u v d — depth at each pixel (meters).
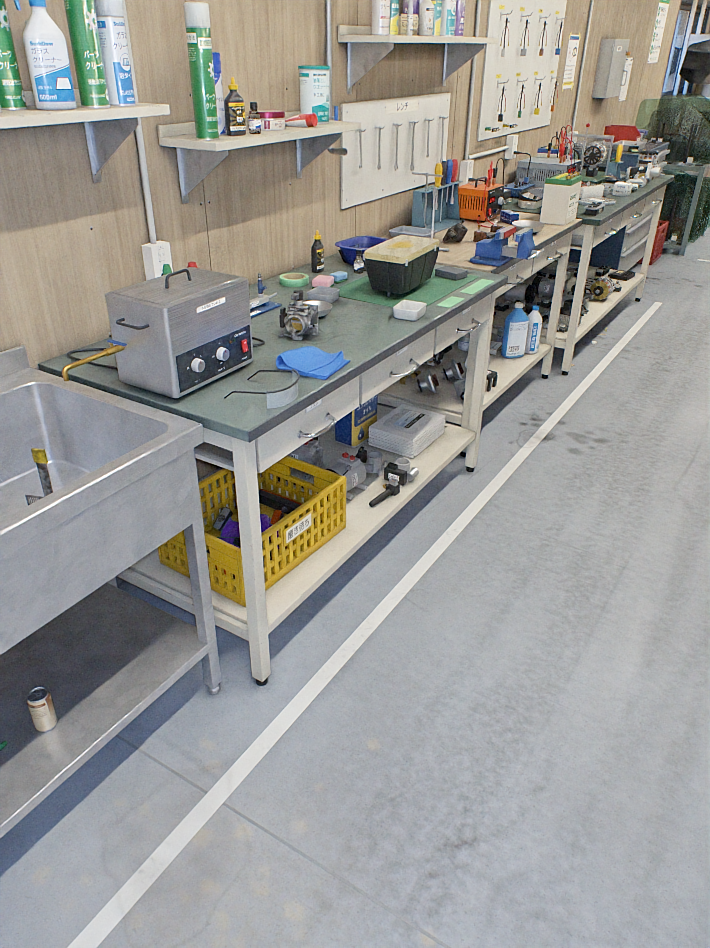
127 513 1.533
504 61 3.839
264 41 2.341
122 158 2.007
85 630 2.002
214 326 1.774
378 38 2.564
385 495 2.571
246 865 1.639
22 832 1.706
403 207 3.393
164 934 1.513
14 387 1.812
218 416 1.685
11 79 1.595
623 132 5.422
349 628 2.304
